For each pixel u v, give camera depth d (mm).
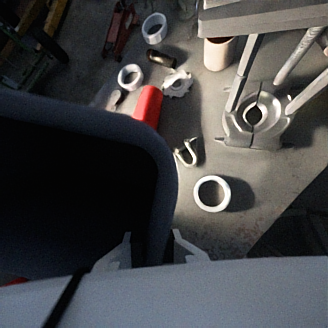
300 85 322
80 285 57
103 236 135
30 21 2148
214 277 59
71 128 81
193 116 402
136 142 75
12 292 56
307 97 252
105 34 1794
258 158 338
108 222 149
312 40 176
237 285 56
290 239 952
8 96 69
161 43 477
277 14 141
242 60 212
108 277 60
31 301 52
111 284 56
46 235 129
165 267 65
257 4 146
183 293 53
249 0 149
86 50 1849
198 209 357
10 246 121
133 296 52
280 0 140
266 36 381
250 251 1001
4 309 51
